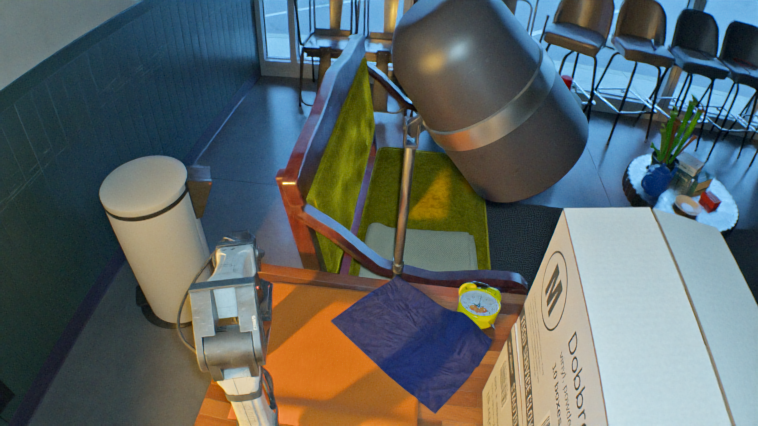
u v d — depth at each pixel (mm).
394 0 3297
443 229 1831
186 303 1831
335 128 1518
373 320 1093
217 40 2931
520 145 818
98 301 1951
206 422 866
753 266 2280
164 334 1860
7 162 1333
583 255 536
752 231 2528
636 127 3510
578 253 539
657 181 1920
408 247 1714
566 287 554
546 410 545
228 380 601
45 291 1581
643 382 394
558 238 615
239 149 2981
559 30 2924
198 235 1758
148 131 2271
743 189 2916
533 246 2374
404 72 802
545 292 640
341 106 1613
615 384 399
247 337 586
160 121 2379
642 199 1974
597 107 3665
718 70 2764
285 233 2391
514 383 720
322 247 1393
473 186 979
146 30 2097
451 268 1639
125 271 2116
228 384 605
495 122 787
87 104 1748
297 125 3242
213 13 2800
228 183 2696
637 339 432
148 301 1858
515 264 2270
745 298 478
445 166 2162
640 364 409
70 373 1650
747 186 2951
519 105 773
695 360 398
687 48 2978
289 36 3622
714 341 414
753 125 3482
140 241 1556
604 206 2682
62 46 1528
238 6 3172
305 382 957
